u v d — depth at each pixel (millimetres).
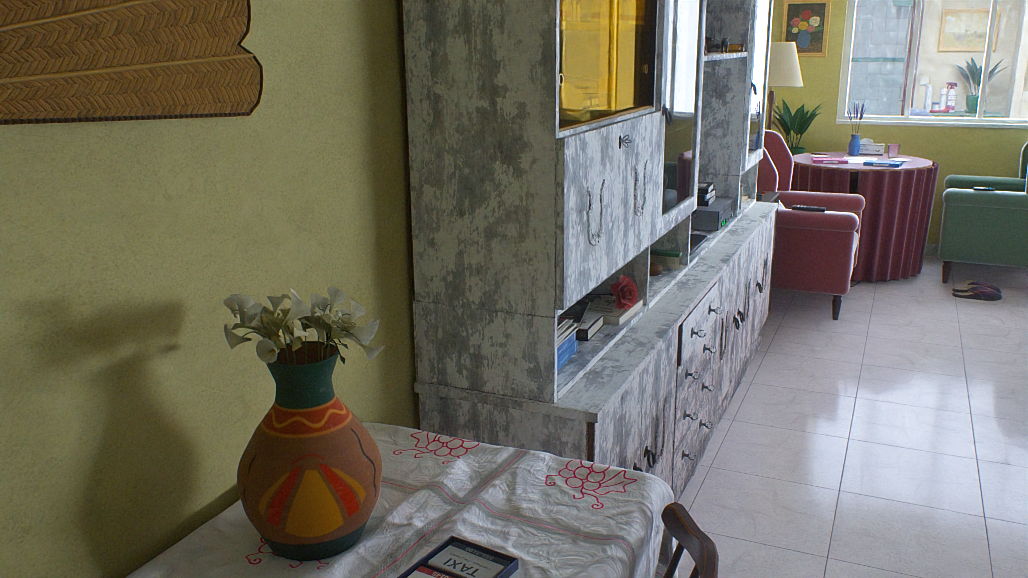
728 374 3559
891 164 5494
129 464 1348
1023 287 5553
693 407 2959
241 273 1534
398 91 1941
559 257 1883
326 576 1285
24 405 1173
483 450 1696
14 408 1160
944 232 5546
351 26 1757
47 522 1225
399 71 1937
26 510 1192
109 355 1292
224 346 1514
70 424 1242
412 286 2052
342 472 1301
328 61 1700
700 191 3702
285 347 1277
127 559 1364
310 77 1654
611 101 2465
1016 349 4457
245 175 1518
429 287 2033
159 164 1342
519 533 1421
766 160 4835
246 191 1525
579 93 2074
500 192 1900
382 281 1960
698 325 2840
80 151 1212
